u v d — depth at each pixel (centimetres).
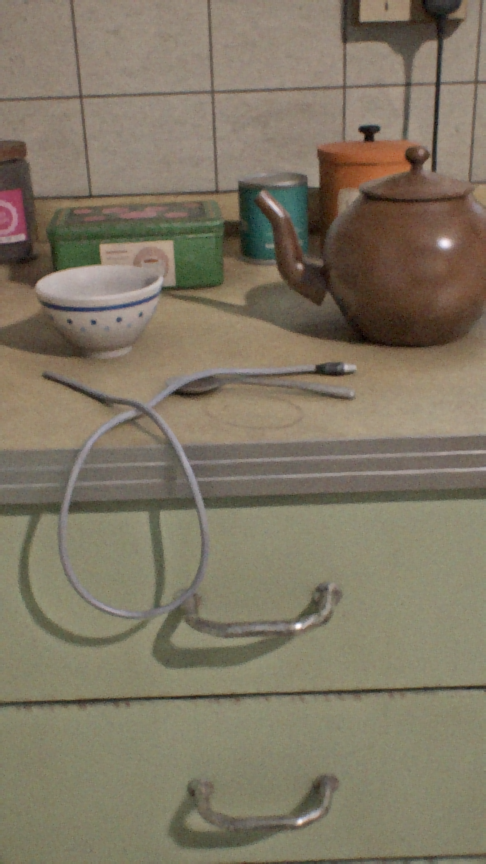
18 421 61.3
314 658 65.2
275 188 94.2
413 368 67.9
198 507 56.3
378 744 68.5
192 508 60.1
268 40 103.7
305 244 98.6
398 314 69.1
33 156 108.5
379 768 69.4
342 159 91.5
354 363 67.0
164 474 57.7
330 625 64.0
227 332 77.2
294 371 67.1
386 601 63.3
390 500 60.1
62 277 74.9
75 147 108.2
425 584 62.8
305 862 73.8
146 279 74.9
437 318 69.1
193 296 87.6
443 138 108.3
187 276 89.2
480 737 68.3
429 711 67.3
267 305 84.0
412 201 67.8
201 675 65.7
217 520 60.5
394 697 66.7
